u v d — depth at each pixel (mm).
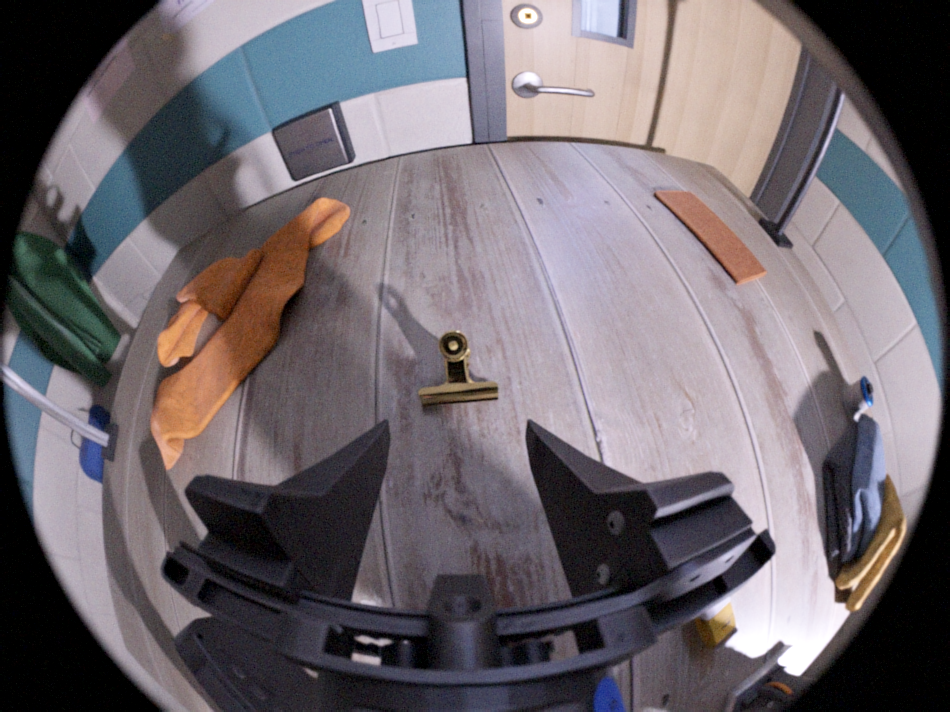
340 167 444
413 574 141
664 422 174
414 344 218
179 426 168
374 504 97
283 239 287
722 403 174
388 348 218
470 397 188
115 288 436
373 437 101
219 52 143
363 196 336
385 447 112
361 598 131
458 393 186
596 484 72
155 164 248
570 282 238
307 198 361
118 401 212
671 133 477
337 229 297
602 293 230
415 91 341
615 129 497
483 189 317
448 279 247
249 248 318
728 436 161
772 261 251
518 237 269
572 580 74
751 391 175
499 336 216
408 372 207
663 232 270
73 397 246
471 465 173
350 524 77
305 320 239
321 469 76
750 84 258
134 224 325
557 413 185
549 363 203
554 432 180
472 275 247
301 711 51
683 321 212
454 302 234
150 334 269
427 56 285
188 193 355
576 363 202
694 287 230
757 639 64
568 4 236
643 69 342
